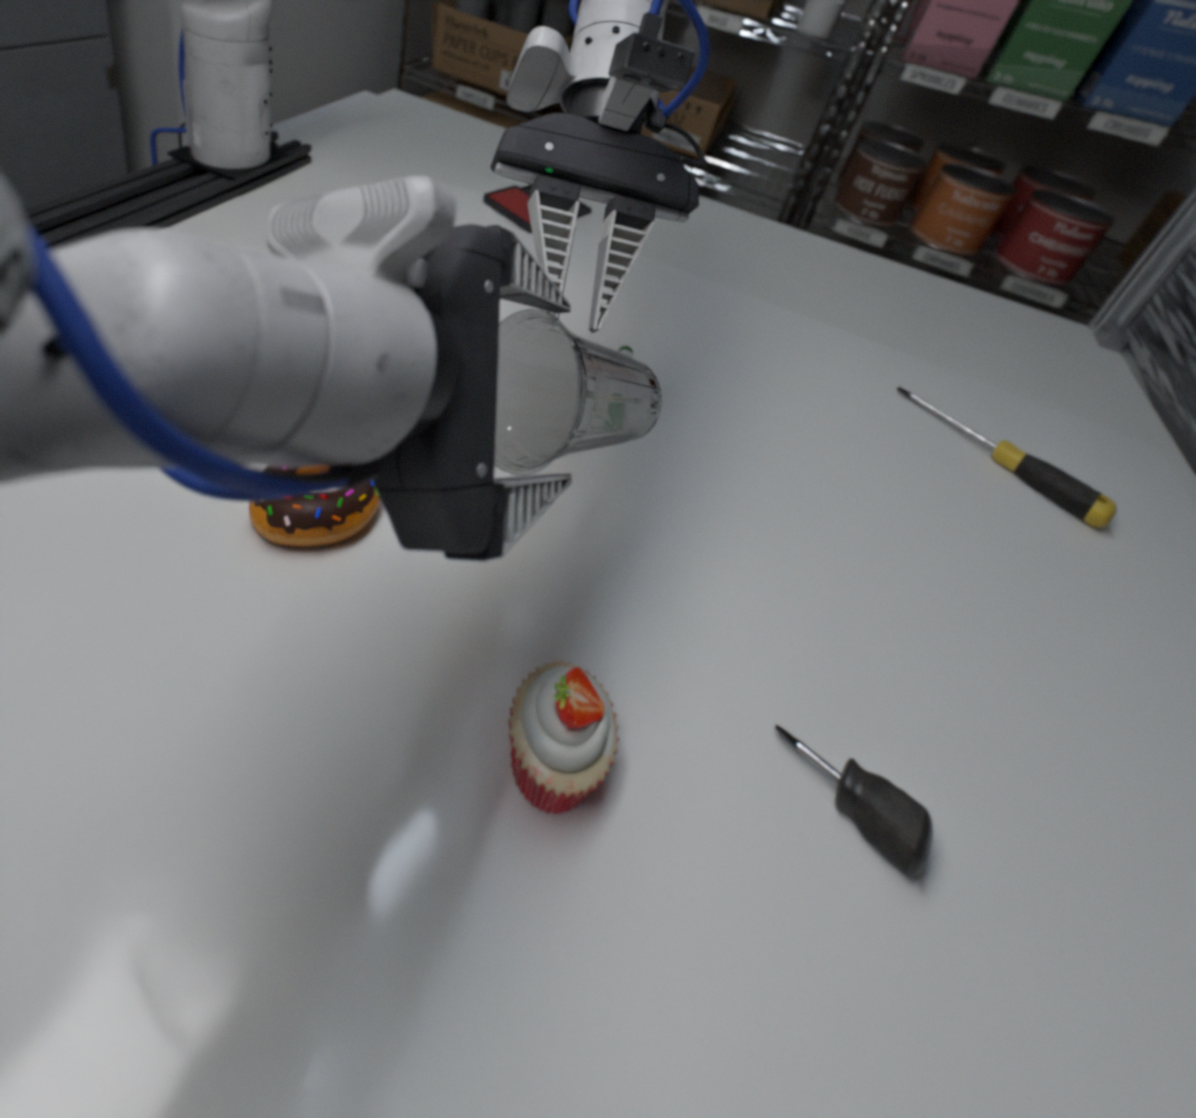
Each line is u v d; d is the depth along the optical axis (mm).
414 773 459
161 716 460
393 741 470
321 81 1979
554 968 406
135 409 181
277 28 1762
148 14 1538
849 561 665
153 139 1013
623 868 444
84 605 504
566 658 533
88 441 192
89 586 514
